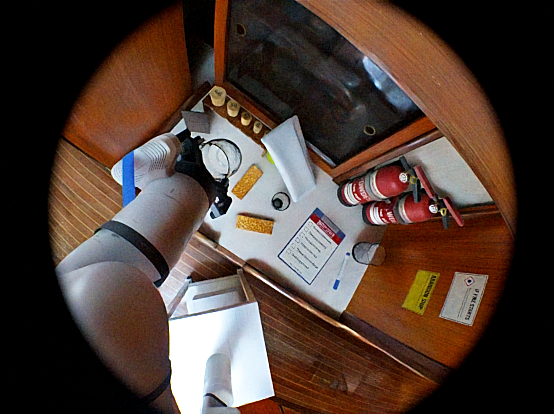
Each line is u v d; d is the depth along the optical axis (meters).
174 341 0.661
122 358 0.082
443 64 0.129
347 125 0.764
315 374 1.575
